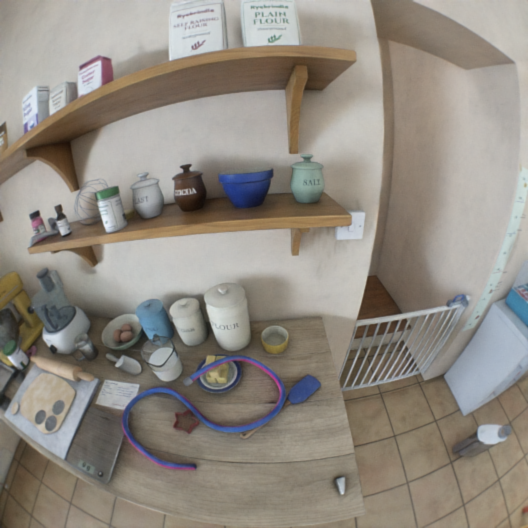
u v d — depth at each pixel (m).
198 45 0.281
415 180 1.336
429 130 1.038
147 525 0.469
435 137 1.001
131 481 0.287
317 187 0.453
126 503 0.562
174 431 0.438
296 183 0.460
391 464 0.760
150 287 0.762
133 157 0.533
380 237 1.966
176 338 0.746
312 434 0.427
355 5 0.296
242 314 0.637
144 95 0.335
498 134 0.515
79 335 0.608
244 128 0.508
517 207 0.549
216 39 0.279
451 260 1.042
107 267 0.721
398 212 1.650
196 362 0.652
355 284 0.747
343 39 0.366
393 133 1.479
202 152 0.538
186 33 0.264
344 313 0.816
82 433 0.356
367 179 0.567
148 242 0.670
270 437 0.430
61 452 0.276
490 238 0.713
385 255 1.955
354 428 1.038
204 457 0.380
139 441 0.394
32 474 0.415
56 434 0.319
